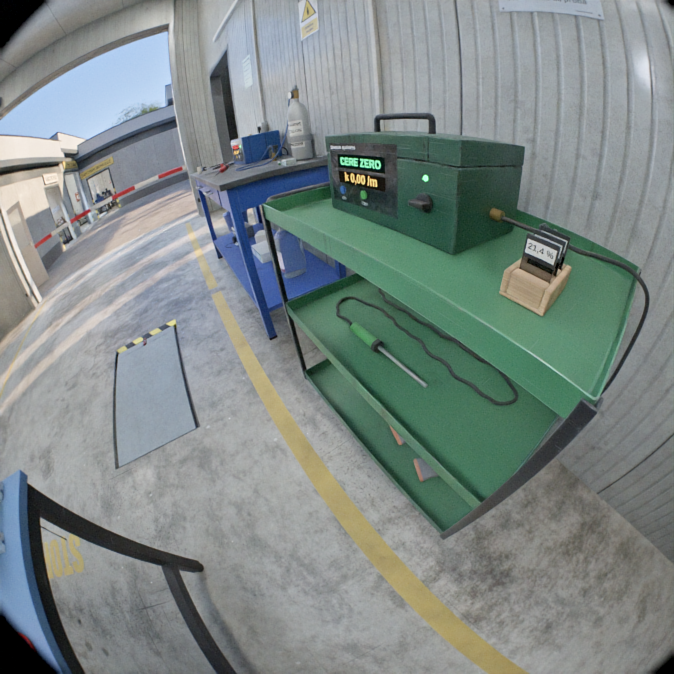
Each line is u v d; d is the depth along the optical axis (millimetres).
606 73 244
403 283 349
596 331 296
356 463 992
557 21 231
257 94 1601
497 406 604
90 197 8297
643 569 364
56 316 2156
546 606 453
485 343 274
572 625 345
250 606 567
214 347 1535
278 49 1111
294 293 1528
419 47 583
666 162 251
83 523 294
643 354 484
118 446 1009
